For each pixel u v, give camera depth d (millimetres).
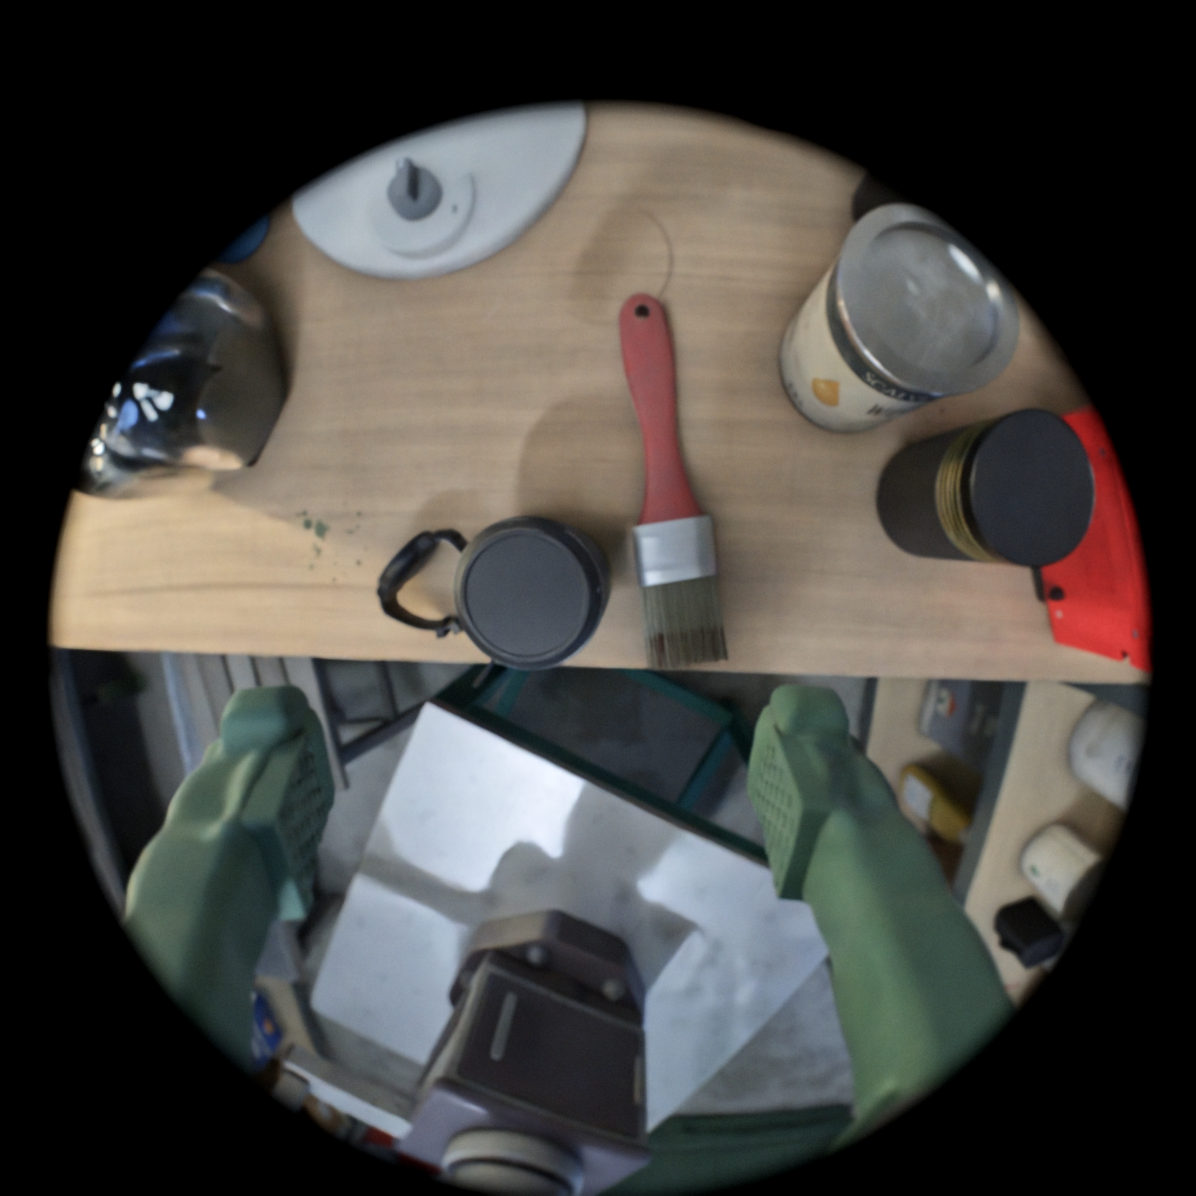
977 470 195
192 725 1037
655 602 304
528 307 283
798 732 98
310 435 309
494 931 524
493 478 308
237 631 346
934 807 982
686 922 529
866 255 180
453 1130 348
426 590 328
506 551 219
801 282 268
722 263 269
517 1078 372
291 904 73
